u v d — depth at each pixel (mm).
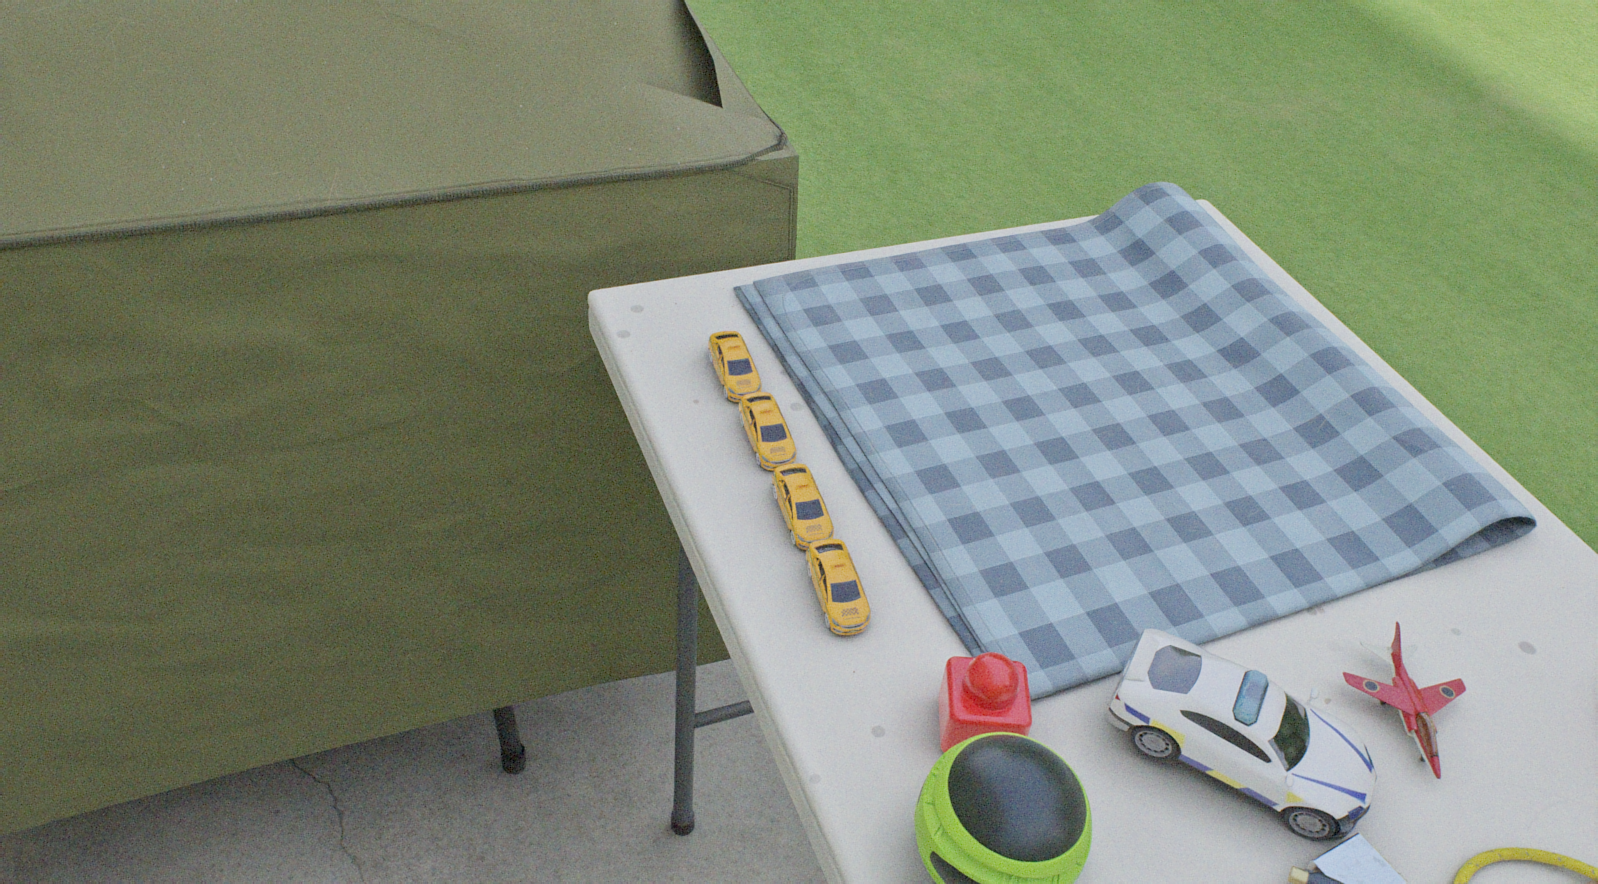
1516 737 772
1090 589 822
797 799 729
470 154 1000
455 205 1001
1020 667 730
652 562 1300
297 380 1043
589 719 1623
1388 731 767
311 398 1058
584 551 1264
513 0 1013
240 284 975
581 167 1029
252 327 999
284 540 1134
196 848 1451
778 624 789
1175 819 710
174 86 932
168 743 1215
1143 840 698
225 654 1183
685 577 1213
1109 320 1048
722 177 1072
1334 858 687
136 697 1171
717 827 1526
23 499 1017
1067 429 940
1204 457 930
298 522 1128
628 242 1075
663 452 896
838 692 755
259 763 1274
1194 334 1038
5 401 965
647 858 1488
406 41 985
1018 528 857
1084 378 987
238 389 1027
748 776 1581
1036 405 958
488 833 1495
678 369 964
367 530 1160
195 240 940
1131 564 843
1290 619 828
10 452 990
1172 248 1096
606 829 1511
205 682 1193
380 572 1193
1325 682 791
